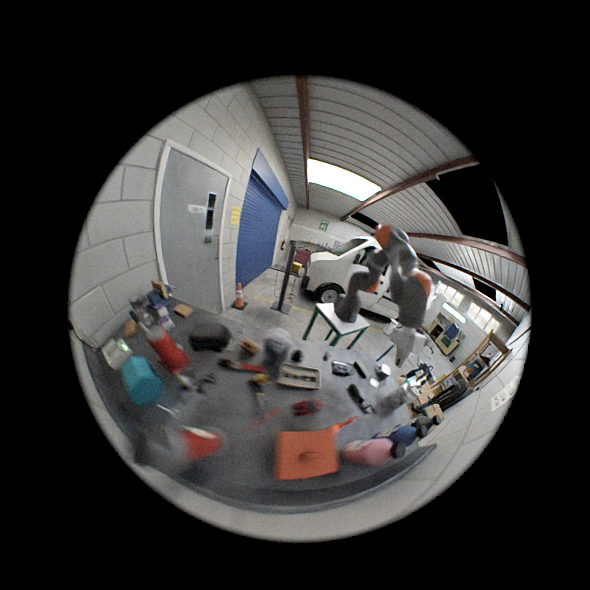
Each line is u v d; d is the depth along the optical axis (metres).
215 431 0.166
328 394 0.378
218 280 1.410
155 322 0.329
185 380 0.218
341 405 0.344
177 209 0.417
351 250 2.142
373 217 3.049
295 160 1.317
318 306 1.016
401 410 0.315
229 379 0.324
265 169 1.106
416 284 0.248
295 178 2.131
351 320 0.917
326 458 0.150
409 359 1.973
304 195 3.310
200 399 0.225
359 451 0.147
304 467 0.127
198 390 0.242
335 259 2.188
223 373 0.332
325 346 0.598
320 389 0.391
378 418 0.295
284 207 2.977
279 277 3.774
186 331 0.393
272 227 3.158
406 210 1.555
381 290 2.414
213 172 0.480
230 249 1.439
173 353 0.233
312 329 2.061
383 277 2.245
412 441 0.109
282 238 4.410
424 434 0.095
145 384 0.111
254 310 2.039
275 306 2.312
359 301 0.860
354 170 1.206
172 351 0.229
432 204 0.802
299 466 0.128
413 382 0.309
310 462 0.140
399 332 0.326
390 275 0.347
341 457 0.175
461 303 2.379
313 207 4.524
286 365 0.442
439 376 1.562
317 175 1.768
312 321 1.123
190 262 0.813
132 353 0.162
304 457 0.141
